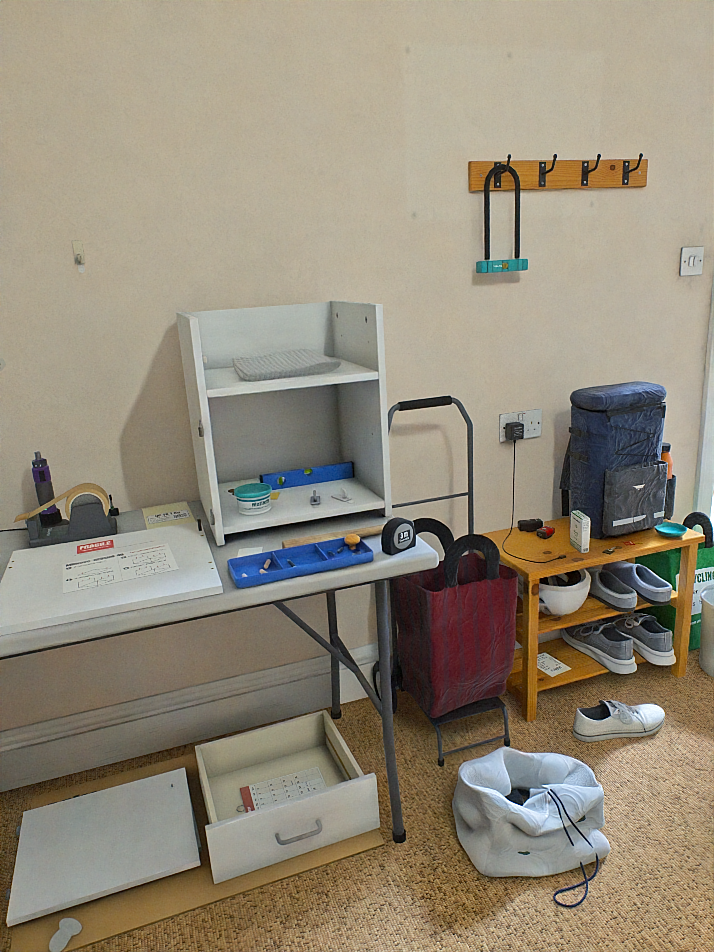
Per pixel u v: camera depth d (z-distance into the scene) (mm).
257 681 2002
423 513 2056
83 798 1728
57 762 1853
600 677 2162
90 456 1700
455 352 1955
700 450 2337
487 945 1336
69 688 1834
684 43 1944
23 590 1272
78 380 1646
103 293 1616
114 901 1471
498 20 1756
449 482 2058
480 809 1531
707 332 2234
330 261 1772
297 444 1799
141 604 1206
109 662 1852
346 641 2082
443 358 1947
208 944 1372
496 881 1473
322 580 1303
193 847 1559
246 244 1693
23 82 1460
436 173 1805
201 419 1374
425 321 1901
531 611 1871
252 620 1960
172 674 1922
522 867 1470
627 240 2047
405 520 1373
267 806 1519
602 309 2080
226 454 1746
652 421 1948
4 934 1419
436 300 1896
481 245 1898
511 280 1955
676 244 2108
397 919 1400
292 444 1795
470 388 2000
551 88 1849
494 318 1968
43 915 1430
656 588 2032
